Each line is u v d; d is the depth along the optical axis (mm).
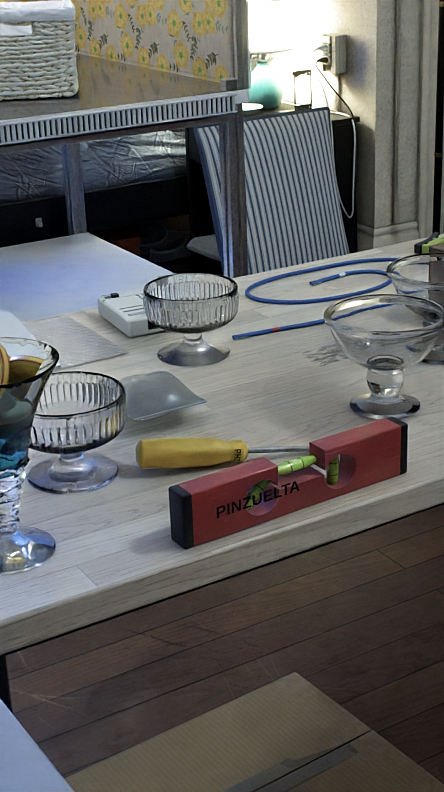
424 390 1256
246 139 3439
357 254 1726
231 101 2742
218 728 1691
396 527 2391
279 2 3726
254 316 1491
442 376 1290
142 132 2691
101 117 2584
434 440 1143
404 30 3621
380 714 1854
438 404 1221
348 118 3683
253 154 3441
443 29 3376
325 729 1681
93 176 3860
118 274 3294
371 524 1045
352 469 1049
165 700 1904
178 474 1094
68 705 1900
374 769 1603
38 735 1835
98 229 3888
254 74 3846
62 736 1831
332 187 3587
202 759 1633
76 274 3307
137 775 1607
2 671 943
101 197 3859
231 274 2943
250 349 1385
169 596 954
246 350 1382
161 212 3988
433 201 3570
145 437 1171
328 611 2122
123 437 1173
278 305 1527
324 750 1641
